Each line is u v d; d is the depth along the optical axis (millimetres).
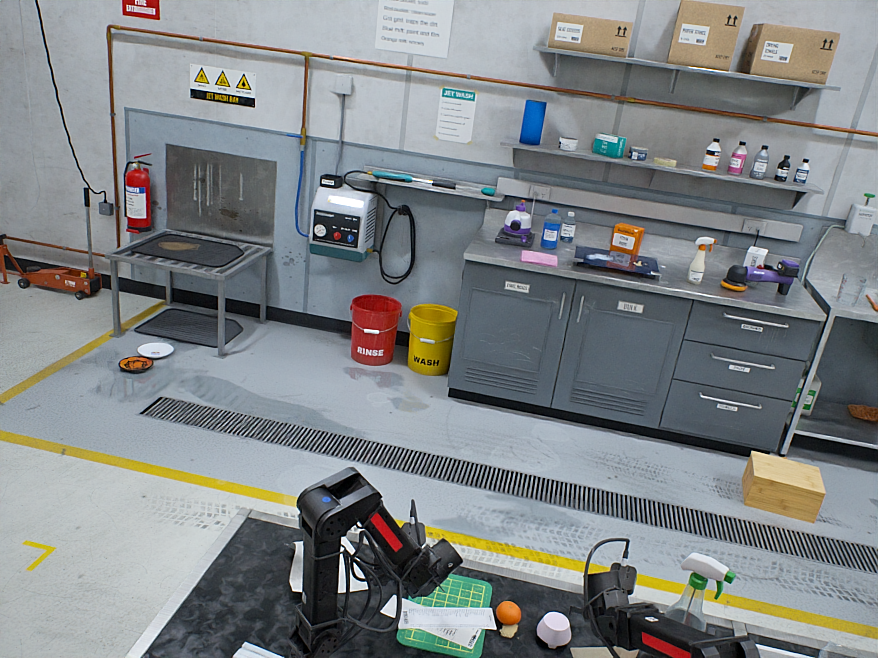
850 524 3651
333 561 1275
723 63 3747
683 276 4018
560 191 4364
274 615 1570
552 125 4281
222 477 3382
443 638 1564
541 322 4024
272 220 4825
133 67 4639
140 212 4822
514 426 4144
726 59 3737
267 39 4417
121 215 5030
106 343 4473
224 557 1713
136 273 5168
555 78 4187
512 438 4020
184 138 4740
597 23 3805
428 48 4256
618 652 1473
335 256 4537
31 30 4678
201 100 4631
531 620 1647
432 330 4466
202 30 4472
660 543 3326
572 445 4029
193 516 3109
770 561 3303
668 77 4073
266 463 3526
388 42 4287
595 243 4441
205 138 4713
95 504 3104
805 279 4312
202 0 4408
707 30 3712
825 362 4468
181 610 1552
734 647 1027
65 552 2827
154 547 2910
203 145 4733
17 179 5084
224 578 1651
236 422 3826
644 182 4297
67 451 3422
